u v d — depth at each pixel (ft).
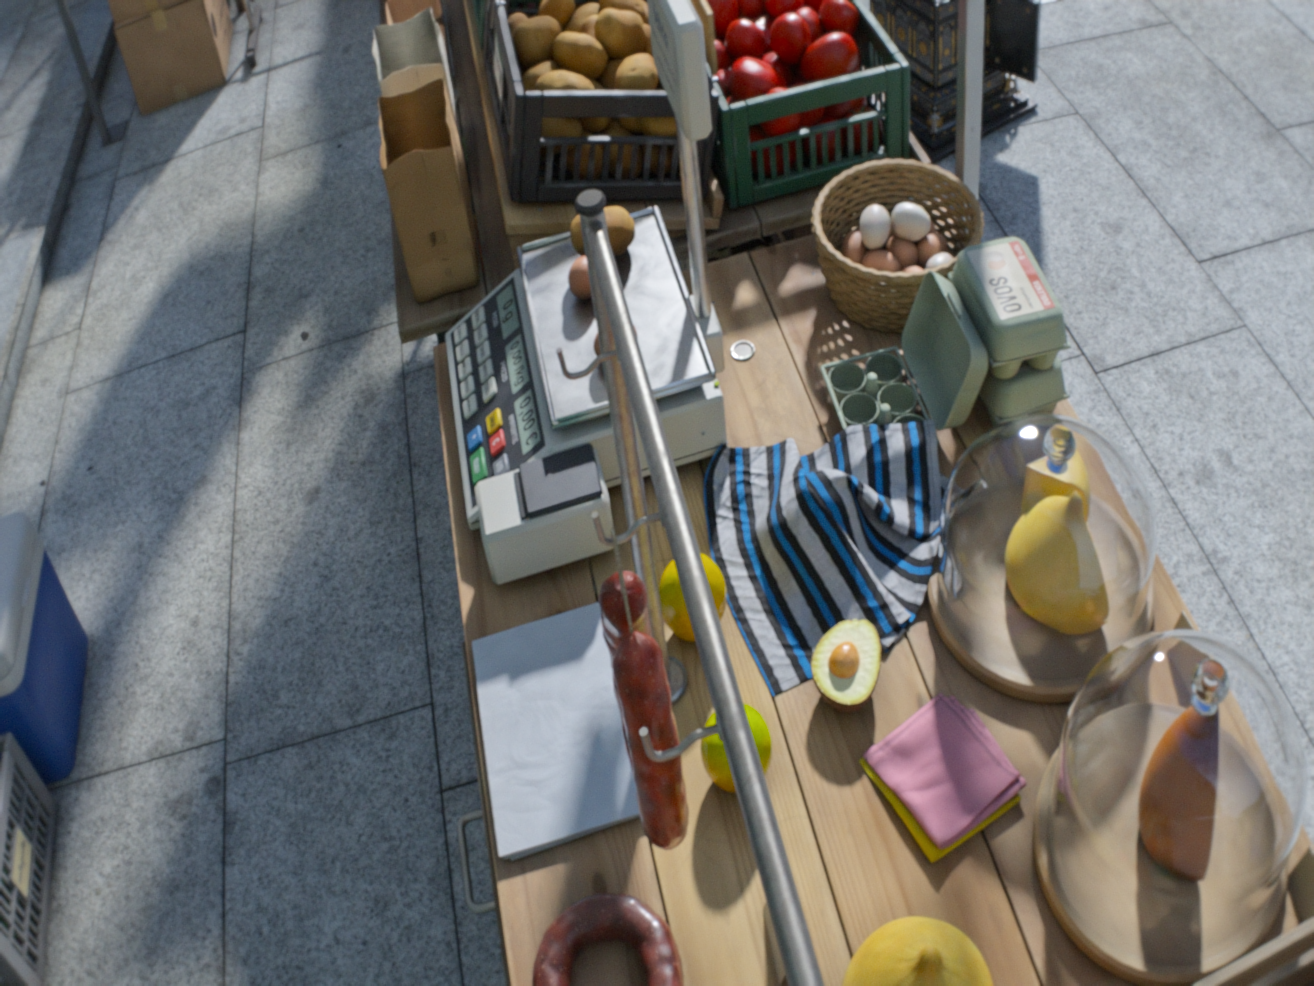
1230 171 10.219
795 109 5.561
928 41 10.556
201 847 7.203
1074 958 3.318
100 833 7.341
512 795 3.911
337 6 14.805
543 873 3.757
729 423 4.919
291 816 7.284
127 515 9.251
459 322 5.346
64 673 7.837
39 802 7.211
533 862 3.787
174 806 7.421
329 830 7.190
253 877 7.029
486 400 4.917
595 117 5.576
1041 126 10.968
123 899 7.008
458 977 6.487
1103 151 10.607
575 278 4.844
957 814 3.645
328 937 6.724
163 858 7.176
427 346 10.032
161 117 13.675
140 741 7.792
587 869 3.748
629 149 5.614
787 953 1.786
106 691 8.109
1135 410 8.501
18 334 10.894
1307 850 3.249
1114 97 11.173
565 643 4.280
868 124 5.823
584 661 4.219
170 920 6.886
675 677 4.149
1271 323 8.894
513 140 5.320
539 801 3.884
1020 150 10.749
